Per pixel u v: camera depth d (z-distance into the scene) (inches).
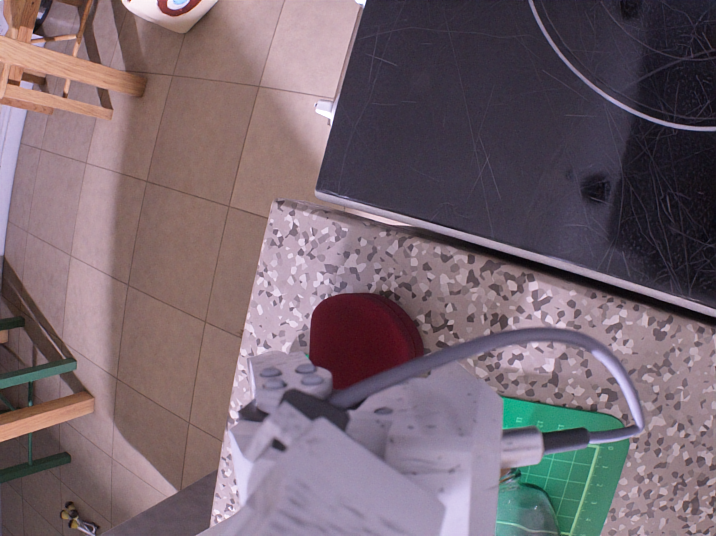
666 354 7.96
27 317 69.35
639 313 8.14
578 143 8.44
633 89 8.01
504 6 8.77
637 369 8.16
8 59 39.13
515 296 8.95
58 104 51.73
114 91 60.06
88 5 51.47
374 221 10.81
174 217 56.34
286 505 2.60
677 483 7.83
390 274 9.79
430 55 9.34
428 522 3.13
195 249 55.32
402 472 4.18
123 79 54.16
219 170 53.79
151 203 57.66
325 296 10.30
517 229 8.90
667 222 7.91
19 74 45.83
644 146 8.00
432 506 3.32
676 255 7.87
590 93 8.30
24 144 68.72
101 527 65.97
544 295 8.76
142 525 37.31
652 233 8.02
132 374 60.12
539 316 8.81
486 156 9.05
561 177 8.58
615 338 8.31
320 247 10.31
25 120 68.70
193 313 55.77
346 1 47.82
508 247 9.21
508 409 8.94
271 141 51.31
